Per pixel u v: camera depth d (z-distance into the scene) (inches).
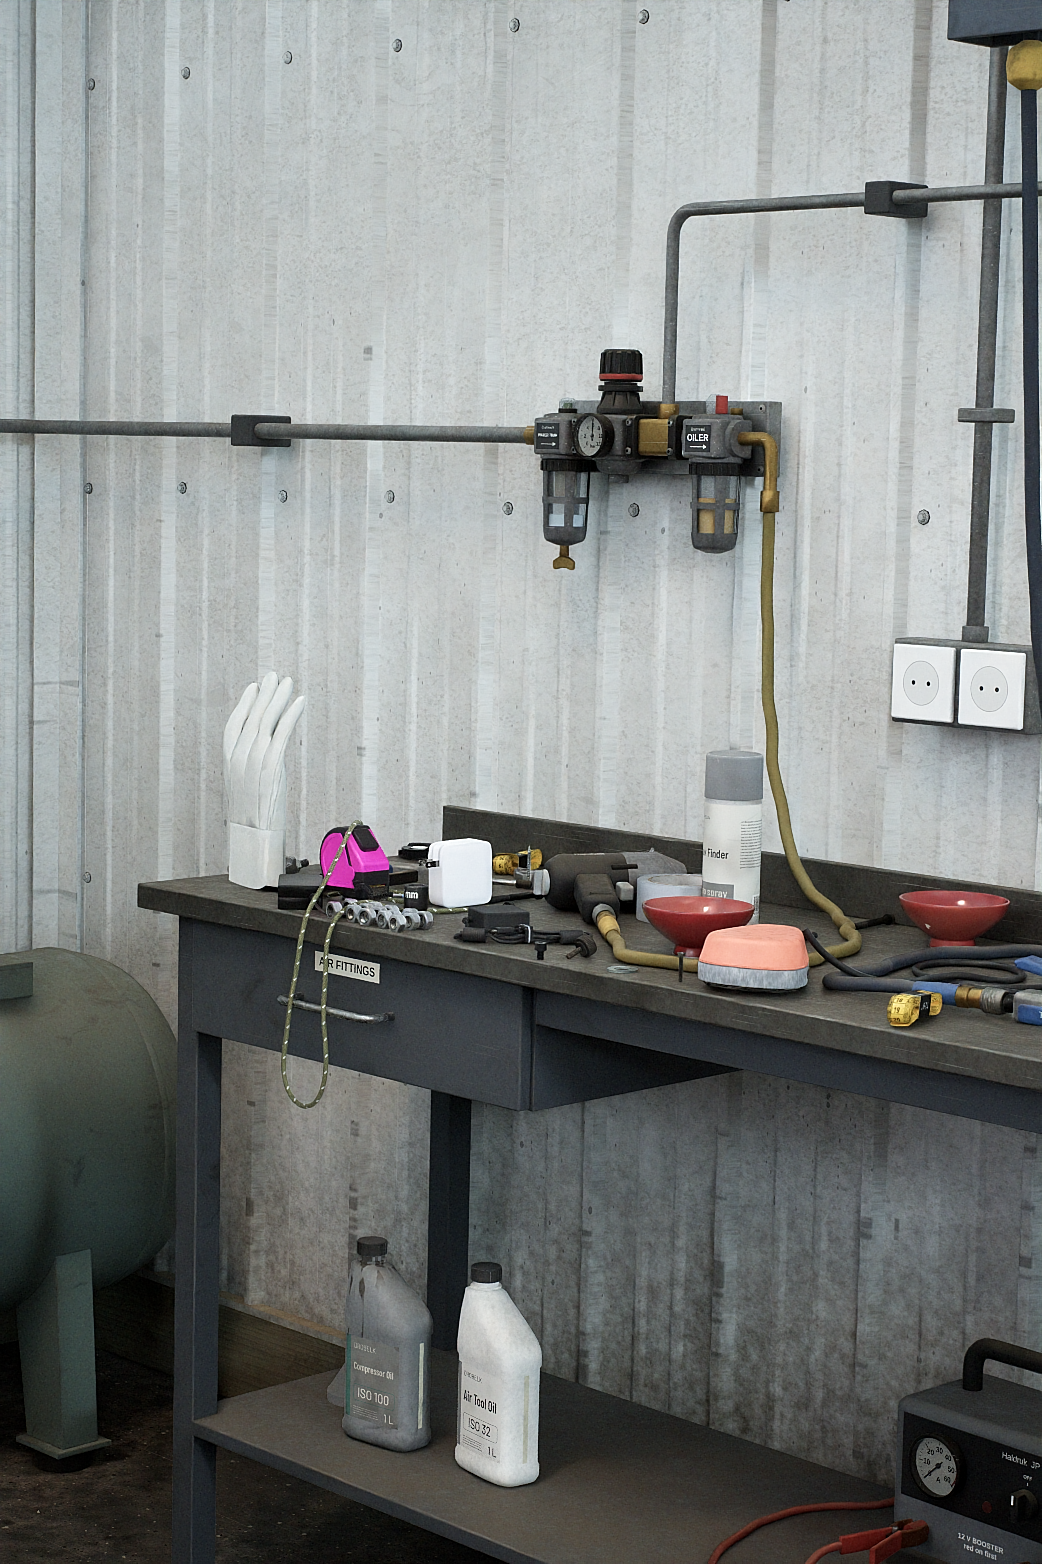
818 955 120.99
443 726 156.46
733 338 140.53
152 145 171.29
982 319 127.70
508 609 152.59
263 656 166.19
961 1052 105.51
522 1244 154.75
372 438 154.26
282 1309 169.32
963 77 130.11
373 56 156.24
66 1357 158.53
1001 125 126.72
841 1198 139.01
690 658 143.57
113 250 174.42
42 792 179.51
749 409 137.77
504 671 153.08
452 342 154.22
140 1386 173.90
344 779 162.63
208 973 137.83
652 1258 148.06
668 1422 143.03
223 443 168.34
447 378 154.56
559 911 133.97
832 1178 139.33
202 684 170.86
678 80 141.93
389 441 158.31
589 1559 125.11
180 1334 142.03
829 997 114.05
